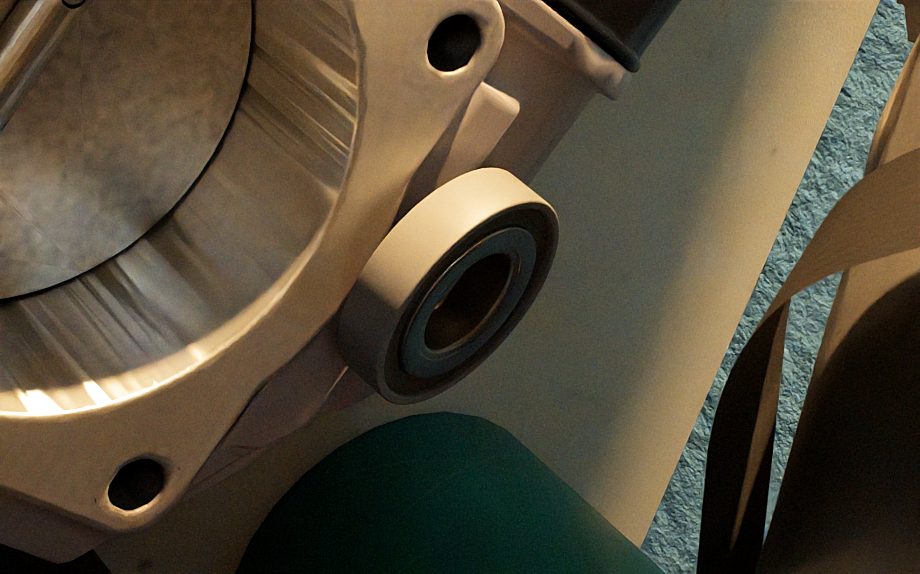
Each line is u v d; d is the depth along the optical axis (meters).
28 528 0.228
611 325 0.389
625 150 0.367
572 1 0.236
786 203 0.403
